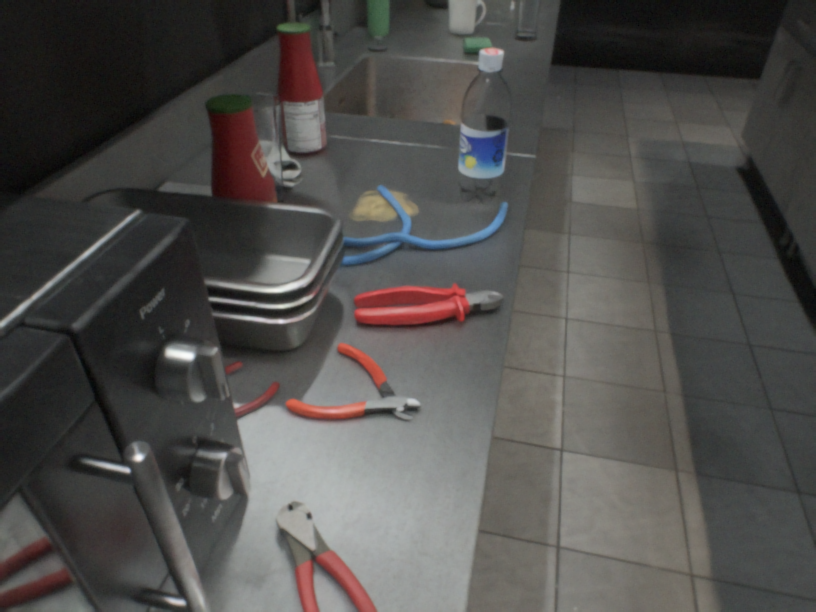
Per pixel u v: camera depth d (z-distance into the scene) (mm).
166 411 376
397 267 814
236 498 500
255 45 1309
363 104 1665
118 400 327
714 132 3613
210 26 1128
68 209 375
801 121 2444
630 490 1609
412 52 1643
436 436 584
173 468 394
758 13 4178
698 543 1488
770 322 2180
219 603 454
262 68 1301
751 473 1655
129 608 367
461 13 1752
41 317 294
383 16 1736
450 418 602
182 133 1046
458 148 1132
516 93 1382
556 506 1568
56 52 787
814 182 2252
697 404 1857
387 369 657
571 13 4435
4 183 739
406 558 484
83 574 319
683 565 1442
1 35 706
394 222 910
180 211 755
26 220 364
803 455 1705
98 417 313
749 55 4338
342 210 938
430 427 592
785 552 1471
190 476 414
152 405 360
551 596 1381
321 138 1103
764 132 2831
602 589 1394
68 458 295
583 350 2051
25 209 374
